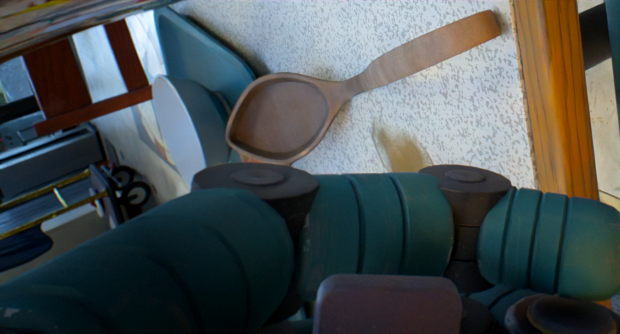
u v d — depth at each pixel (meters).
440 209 0.176
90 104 1.436
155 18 0.909
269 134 0.609
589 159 0.433
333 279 0.071
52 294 0.100
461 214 0.179
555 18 0.399
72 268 0.107
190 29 0.812
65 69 1.426
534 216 0.180
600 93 1.462
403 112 0.542
